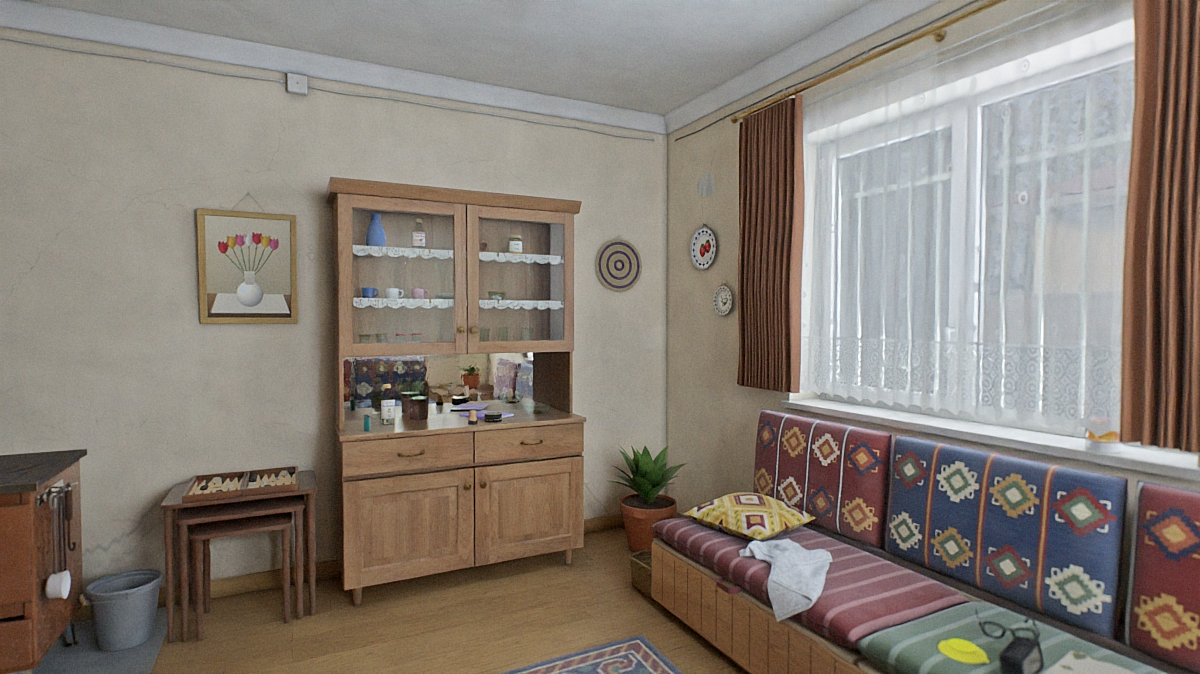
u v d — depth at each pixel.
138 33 2.639
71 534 2.354
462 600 2.834
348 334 2.789
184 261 2.770
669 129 3.848
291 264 2.927
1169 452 1.820
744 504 2.554
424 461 2.841
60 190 2.568
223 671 2.260
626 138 3.774
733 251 3.336
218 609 2.742
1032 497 1.846
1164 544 1.569
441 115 3.266
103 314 2.644
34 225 2.534
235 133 2.845
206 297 2.787
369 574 2.746
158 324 2.733
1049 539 1.797
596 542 3.573
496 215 3.086
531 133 3.496
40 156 2.536
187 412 2.791
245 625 2.599
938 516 2.096
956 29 2.211
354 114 3.073
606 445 3.771
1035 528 1.832
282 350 2.957
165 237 2.736
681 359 3.794
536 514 3.101
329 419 3.060
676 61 3.001
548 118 3.540
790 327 2.810
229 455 2.870
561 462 3.154
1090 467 1.857
